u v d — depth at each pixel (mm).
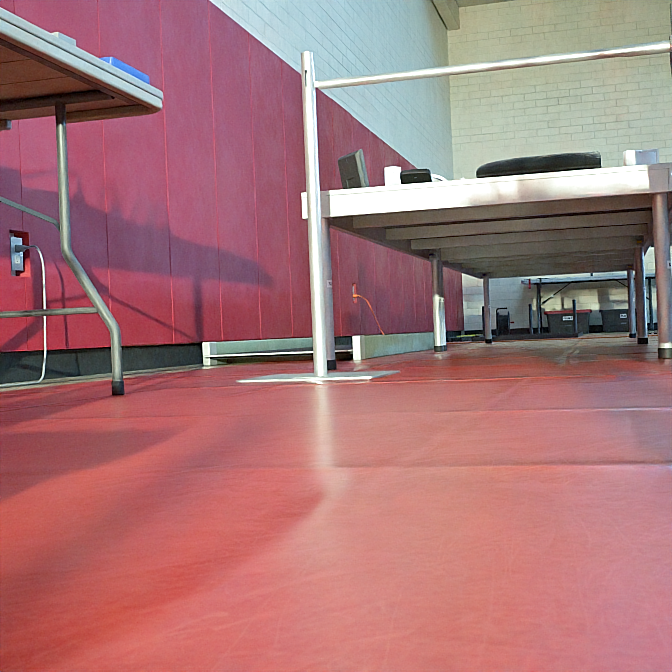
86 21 4057
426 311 11333
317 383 2499
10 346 3446
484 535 575
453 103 14258
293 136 6719
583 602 428
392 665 357
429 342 6366
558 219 4390
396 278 9800
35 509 736
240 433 1261
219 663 368
